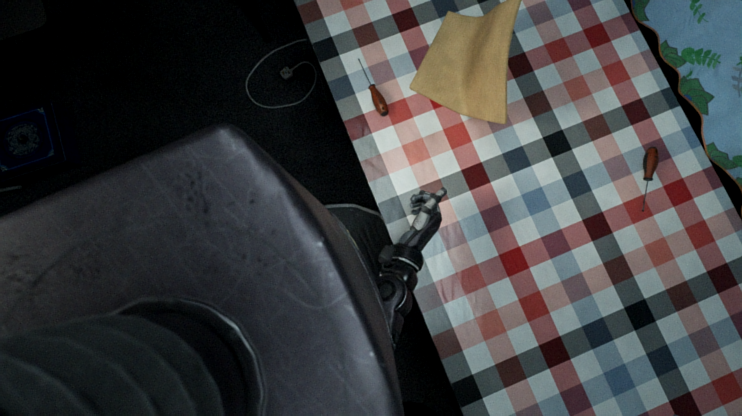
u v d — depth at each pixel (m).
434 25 0.809
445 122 0.779
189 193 0.126
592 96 0.791
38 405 0.055
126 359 0.077
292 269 0.123
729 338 0.727
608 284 0.738
